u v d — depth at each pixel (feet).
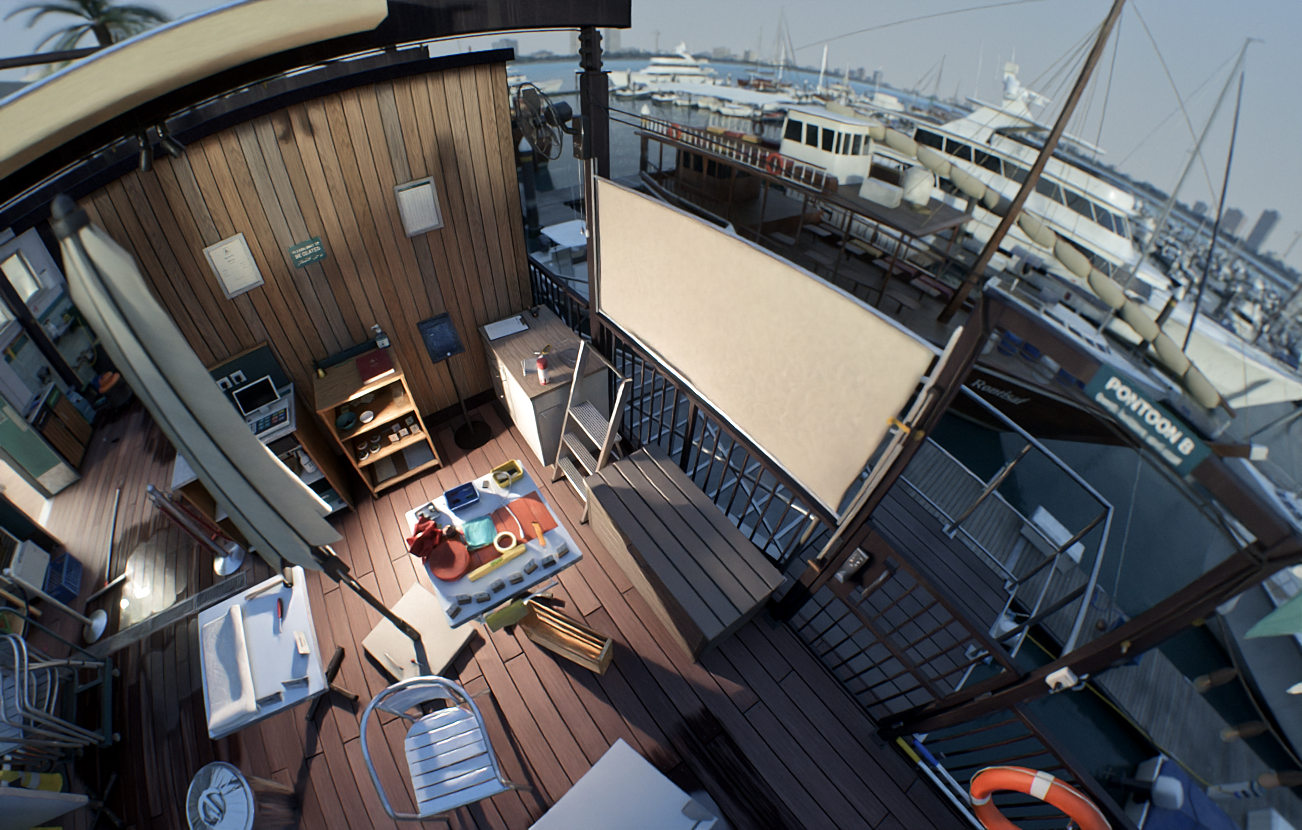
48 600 5.291
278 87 11.625
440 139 7.367
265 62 3.469
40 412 8.579
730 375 6.422
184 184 5.003
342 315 8.454
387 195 7.480
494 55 6.752
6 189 2.065
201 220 5.548
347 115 6.099
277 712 4.571
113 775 4.246
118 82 1.952
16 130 1.479
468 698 5.016
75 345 12.384
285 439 7.532
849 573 5.508
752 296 5.379
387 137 6.774
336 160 6.491
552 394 9.011
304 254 7.165
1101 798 2.383
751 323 5.602
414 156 7.300
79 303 1.838
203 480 3.204
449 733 5.438
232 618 5.256
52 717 3.551
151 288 5.515
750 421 6.399
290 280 7.282
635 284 7.616
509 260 10.028
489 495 7.305
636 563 7.651
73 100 1.737
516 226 9.562
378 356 8.683
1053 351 2.475
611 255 7.886
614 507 7.745
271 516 3.702
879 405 4.347
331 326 8.438
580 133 6.606
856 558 5.290
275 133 5.567
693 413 7.680
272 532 3.834
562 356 9.596
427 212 8.162
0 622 4.997
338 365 8.617
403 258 8.493
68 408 10.204
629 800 3.856
